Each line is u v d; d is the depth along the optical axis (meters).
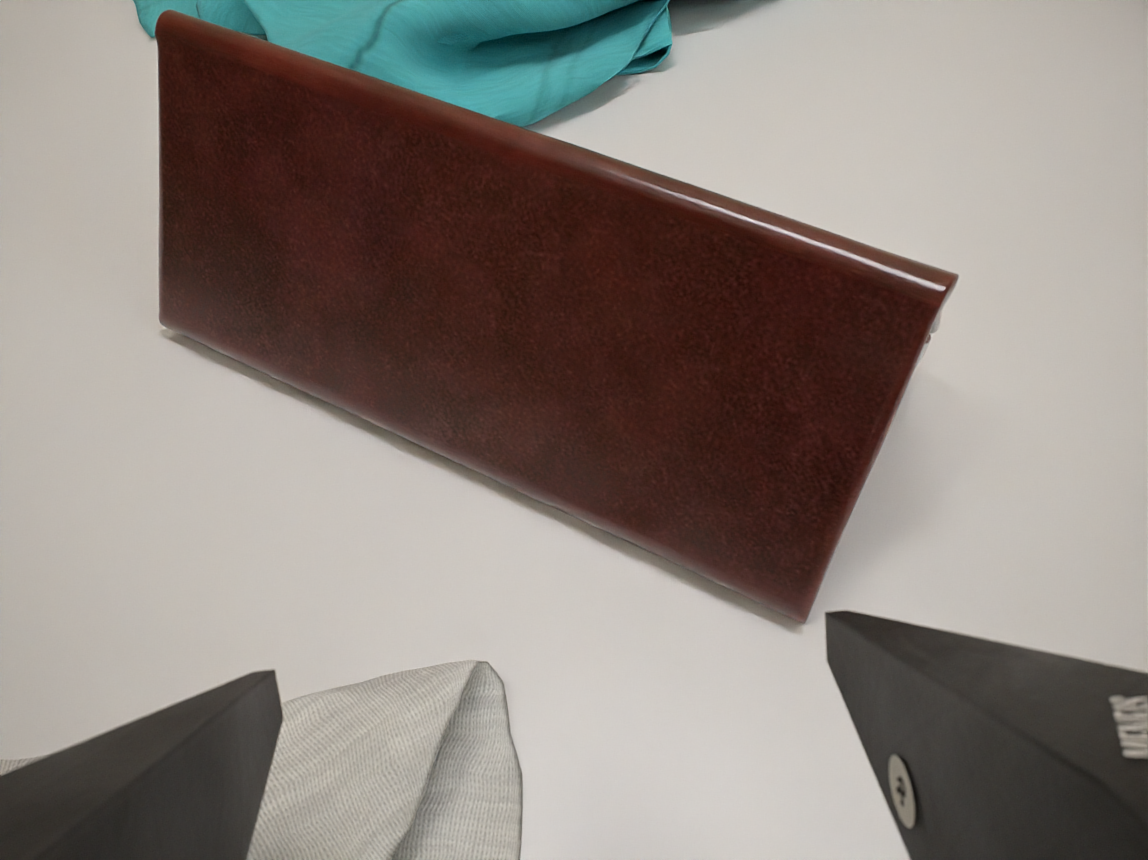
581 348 0.178
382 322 0.196
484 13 0.254
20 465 0.212
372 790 0.158
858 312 0.153
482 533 0.198
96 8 0.307
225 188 0.201
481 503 0.202
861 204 0.246
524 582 0.192
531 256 0.176
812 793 0.168
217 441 0.213
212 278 0.213
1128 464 0.201
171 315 0.223
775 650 0.182
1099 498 0.197
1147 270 0.230
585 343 0.177
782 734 0.173
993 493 0.199
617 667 0.181
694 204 0.159
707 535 0.181
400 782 0.158
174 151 0.204
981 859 0.071
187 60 0.194
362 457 0.210
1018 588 0.187
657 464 0.180
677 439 0.176
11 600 0.194
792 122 0.265
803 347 0.159
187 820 0.080
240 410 0.218
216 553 0.198
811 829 0.164
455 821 0.165
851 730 0.173
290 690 0.181
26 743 0.178
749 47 0.284
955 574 0.189
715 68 0.279
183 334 0.225
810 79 0.275
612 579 0.191
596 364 0.178
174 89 0.198
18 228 0.253
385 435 0.213
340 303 0.199
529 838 0.165
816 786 0.168
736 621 0.185
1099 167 0.250
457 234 0.181
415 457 0.209
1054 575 0.188
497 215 0.175
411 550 0.197
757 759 0.171
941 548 0.192
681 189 0.161
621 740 0.174
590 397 0.181
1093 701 0.067
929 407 0.211
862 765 0.170
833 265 0.152
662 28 0.276
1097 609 0.184
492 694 0.175
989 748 0.067
